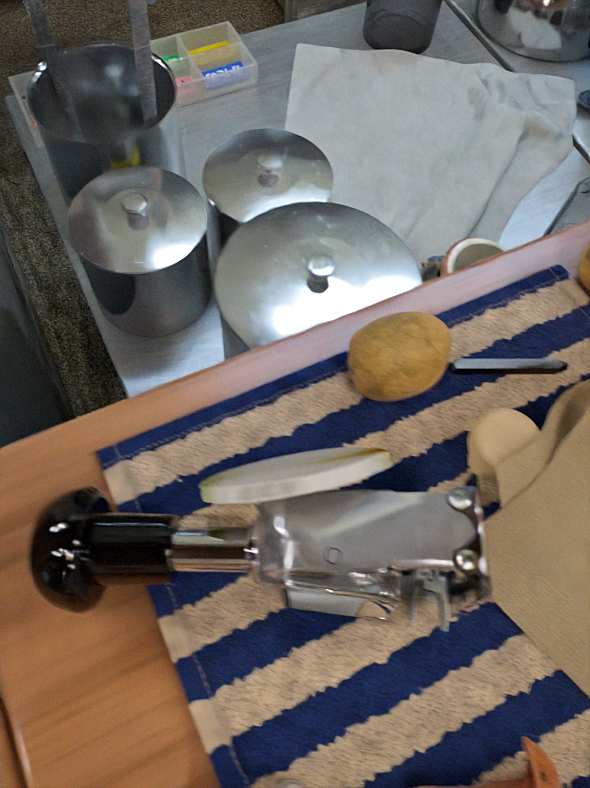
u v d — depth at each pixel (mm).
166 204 562
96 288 584
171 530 254
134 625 280
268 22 2099
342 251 505
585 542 299
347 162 746
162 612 279
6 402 725
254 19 2102
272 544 232
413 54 826
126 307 585
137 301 573
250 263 497
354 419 325
